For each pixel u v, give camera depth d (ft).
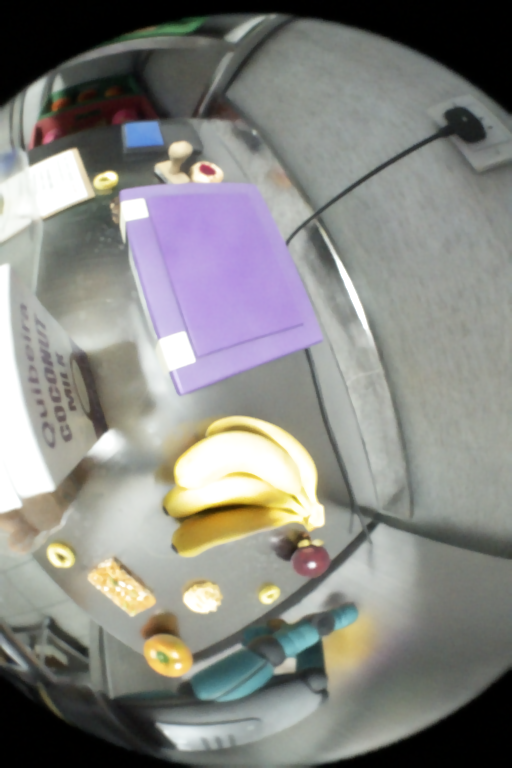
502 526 0.697
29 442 0.199
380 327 1.059
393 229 0.757
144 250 0.537
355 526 1.324
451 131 0.237
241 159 1.028
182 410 0.910
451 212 0.519
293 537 1.109
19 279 0.219
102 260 0.773
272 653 0.200
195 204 0.591
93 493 0.733
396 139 0.478
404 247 0.764
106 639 0.945
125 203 0.503
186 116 1.170
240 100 0.787
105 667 0.679
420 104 0.267
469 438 0.834
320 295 1.161
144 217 0.533
